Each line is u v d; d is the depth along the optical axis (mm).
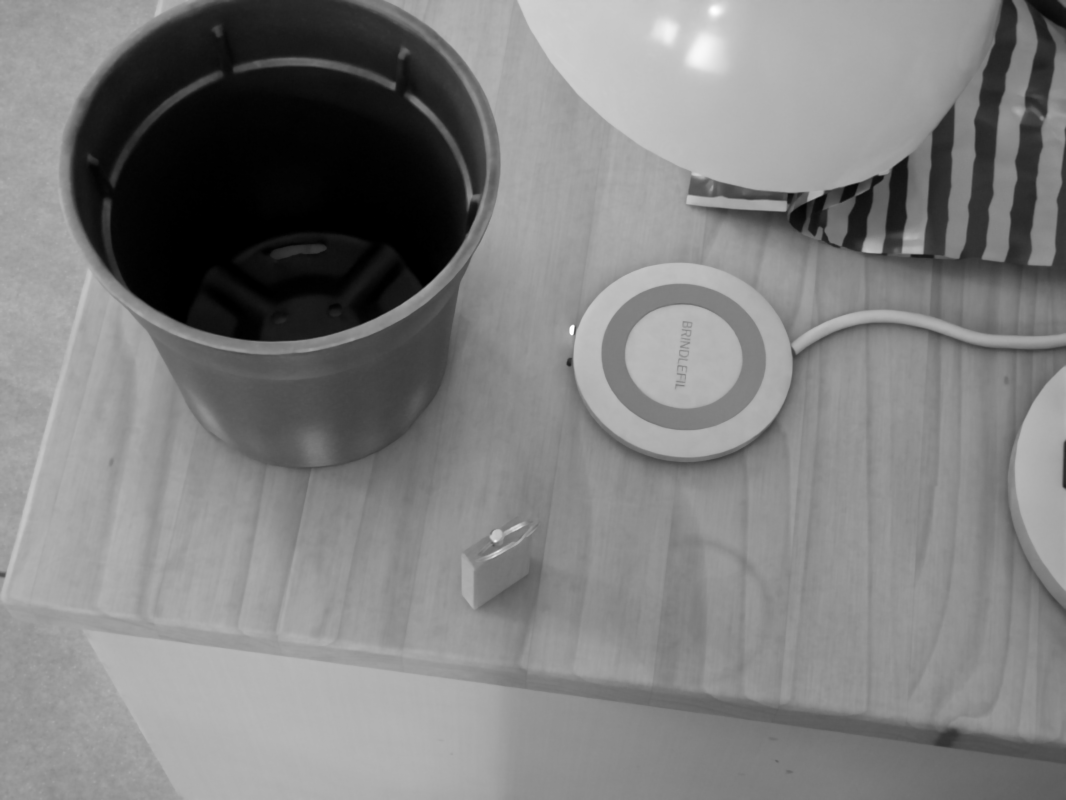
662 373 869
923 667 825
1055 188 896
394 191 860
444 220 831
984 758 877
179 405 870
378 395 797
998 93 896
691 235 911
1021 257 894
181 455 860
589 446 865
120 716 1566
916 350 888
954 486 860
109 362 878
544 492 855
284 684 923
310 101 824
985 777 904
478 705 911
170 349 767
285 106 827
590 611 833
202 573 837
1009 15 875
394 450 862
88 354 880
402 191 855
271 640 829
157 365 878
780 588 839
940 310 897
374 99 812
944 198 890
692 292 886
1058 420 850
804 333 884
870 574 842
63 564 837
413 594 835
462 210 793
